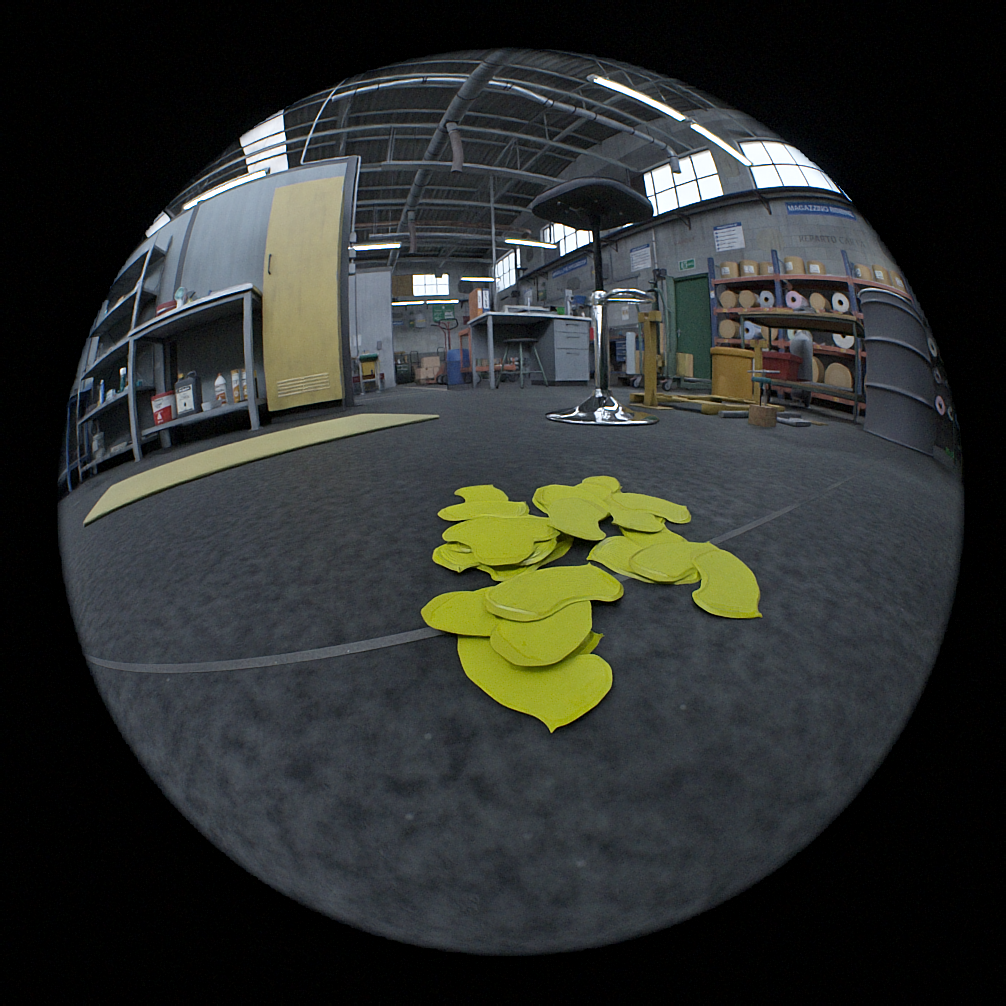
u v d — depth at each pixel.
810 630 0.175
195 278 1.577
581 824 0.097
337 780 0.112
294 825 0.082
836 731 0.098
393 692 0.167
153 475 0.746
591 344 7.688
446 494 0.469
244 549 0.322
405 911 0.054
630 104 3.377
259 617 0.218
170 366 1.728
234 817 0.071
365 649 0.198
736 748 0.116
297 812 0.090
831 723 0.104
